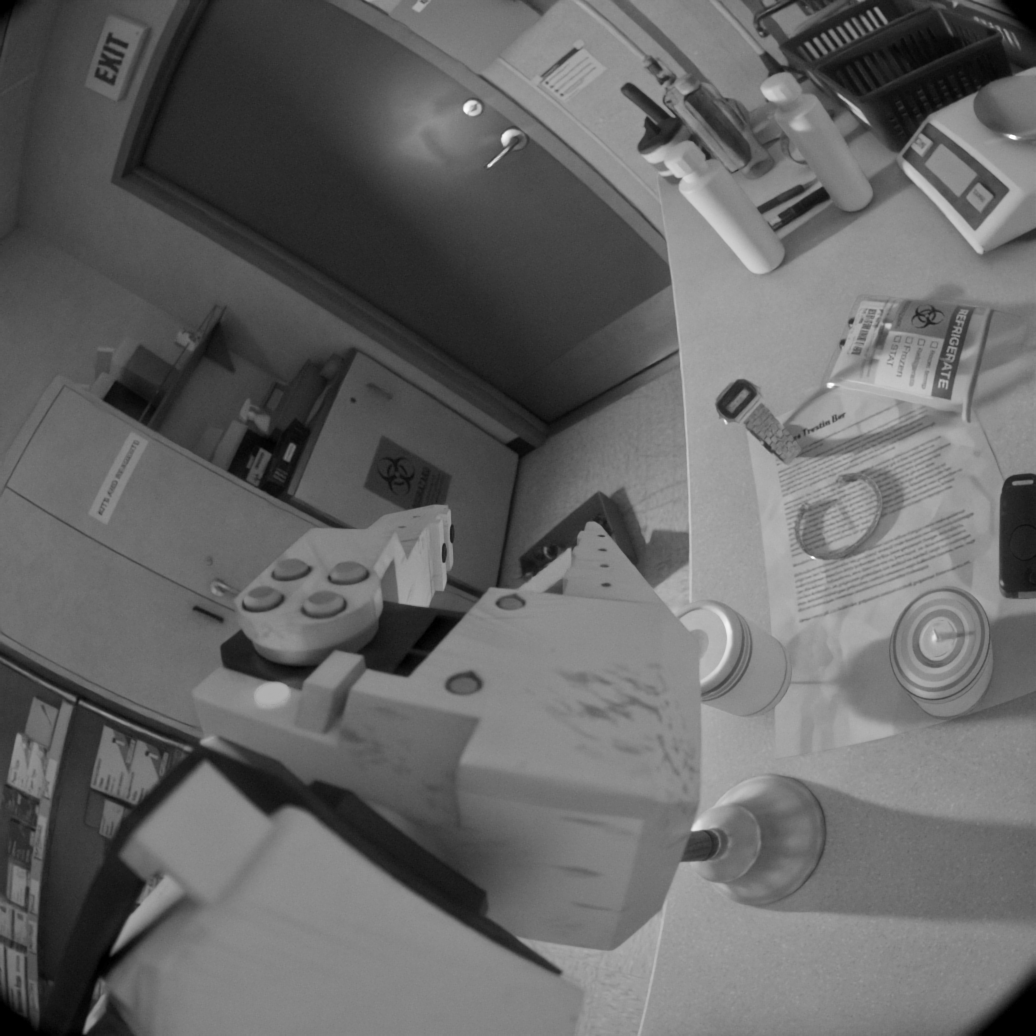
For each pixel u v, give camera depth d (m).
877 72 0.391
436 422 2.268
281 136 1.399
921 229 0.328
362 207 1.644
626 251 1.671
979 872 0.143
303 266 1.848
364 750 0.057
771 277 0.462
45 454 1.189
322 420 1.905
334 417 1.944
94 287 1.780
